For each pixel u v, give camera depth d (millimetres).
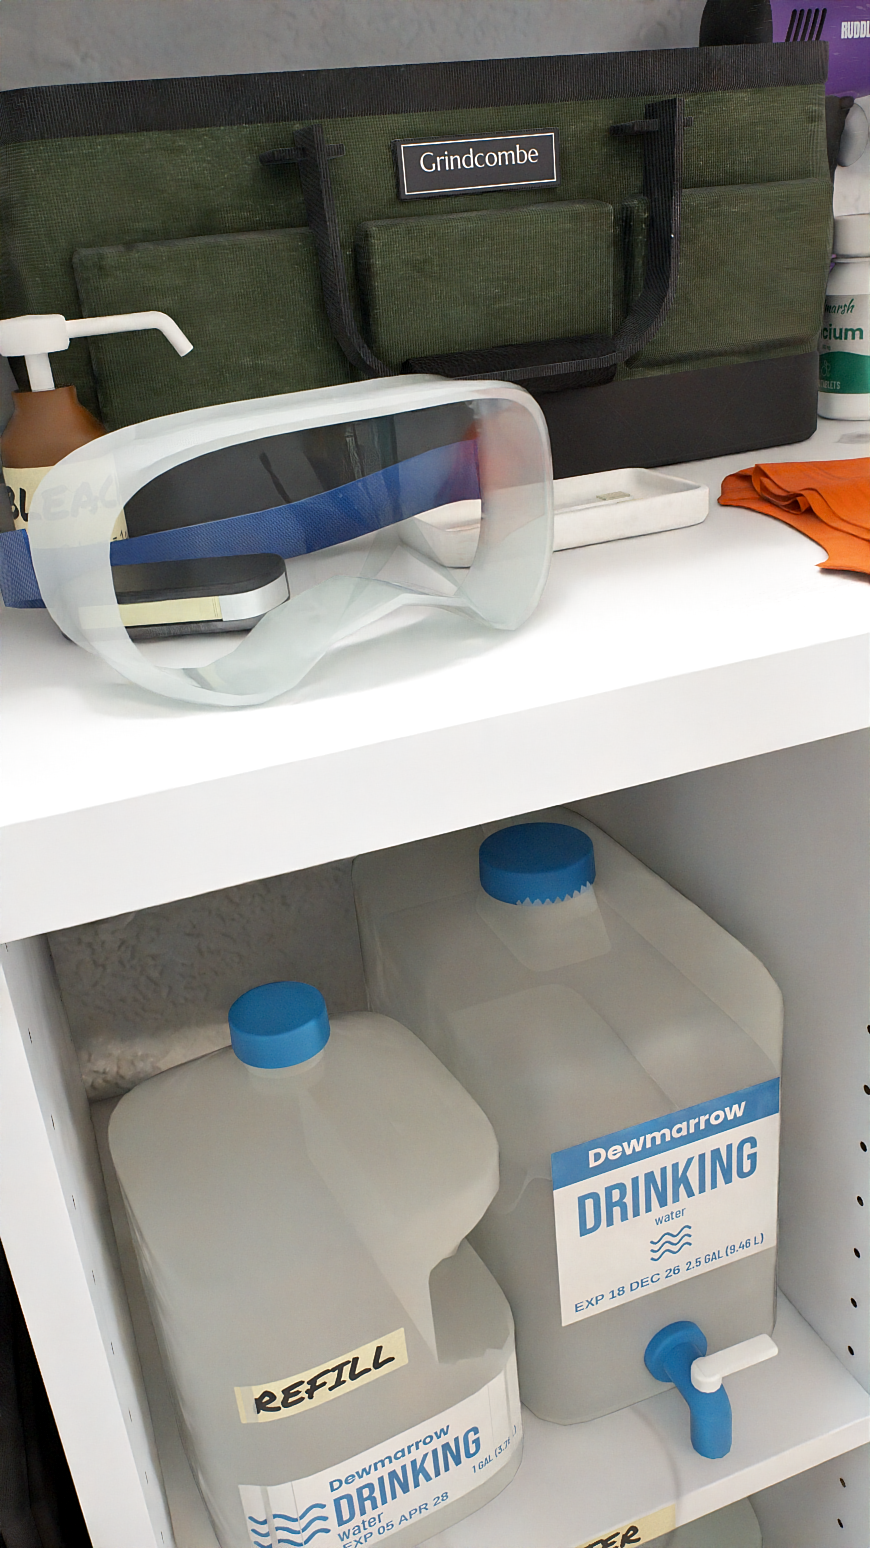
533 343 516
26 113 445
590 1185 552
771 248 550
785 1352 643
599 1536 564
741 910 629
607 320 535
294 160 467
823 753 534
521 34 737
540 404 550
